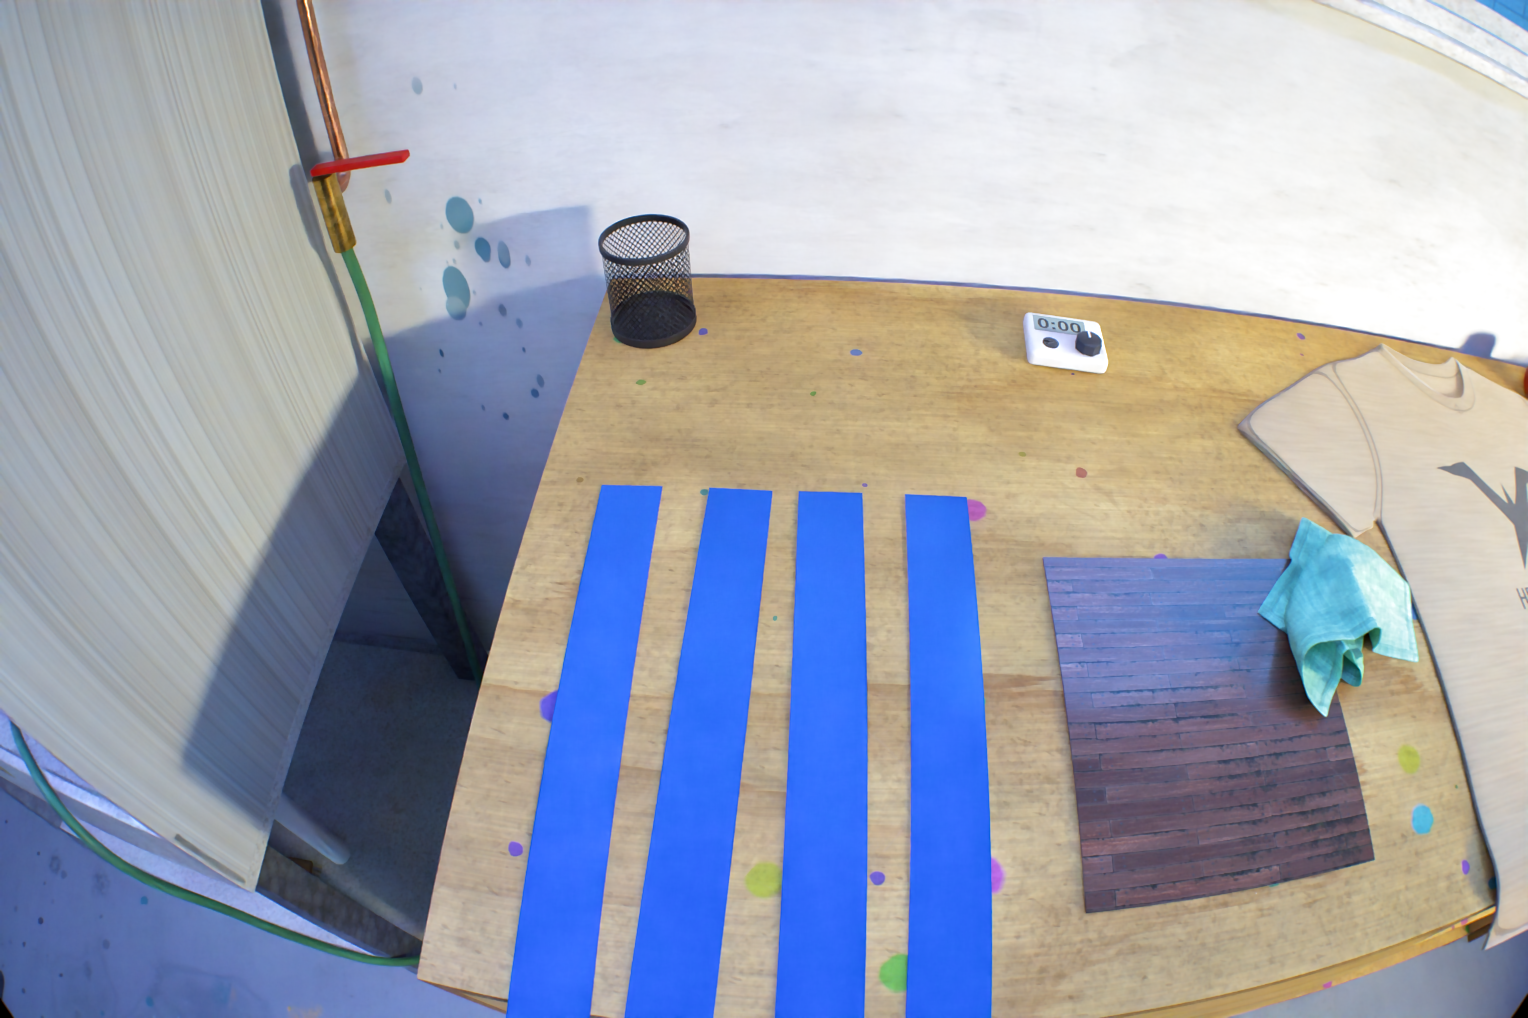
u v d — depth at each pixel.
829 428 0.677
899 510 0.617
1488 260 0.685
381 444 0.960
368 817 1.167
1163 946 0.383
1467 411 0.688
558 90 0.699
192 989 1.016
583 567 0.585
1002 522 0.606
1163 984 0.366
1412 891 0.367
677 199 0.787
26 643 0.379
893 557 0.587
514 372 0.967
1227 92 0.630
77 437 0.441
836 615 0.554
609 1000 0.381
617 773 0.478
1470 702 0.453
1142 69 0.632
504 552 1.237
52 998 0.899
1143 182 0.722
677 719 0.504
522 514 1.166
